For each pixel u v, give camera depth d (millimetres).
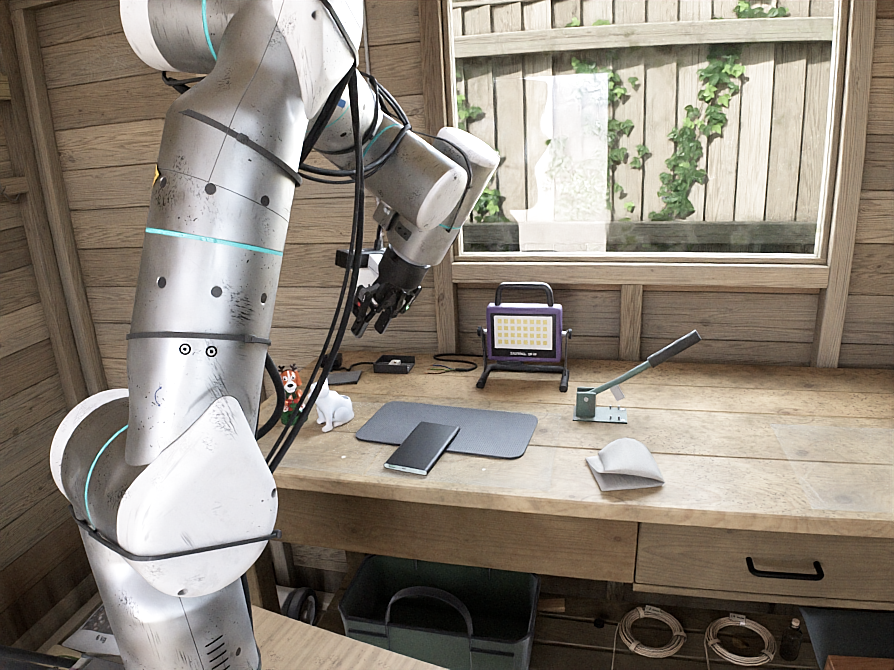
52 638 1746
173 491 421
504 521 968
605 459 974
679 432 1074
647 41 1863
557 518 943
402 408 1223
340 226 1524
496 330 1298
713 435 1055
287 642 810
